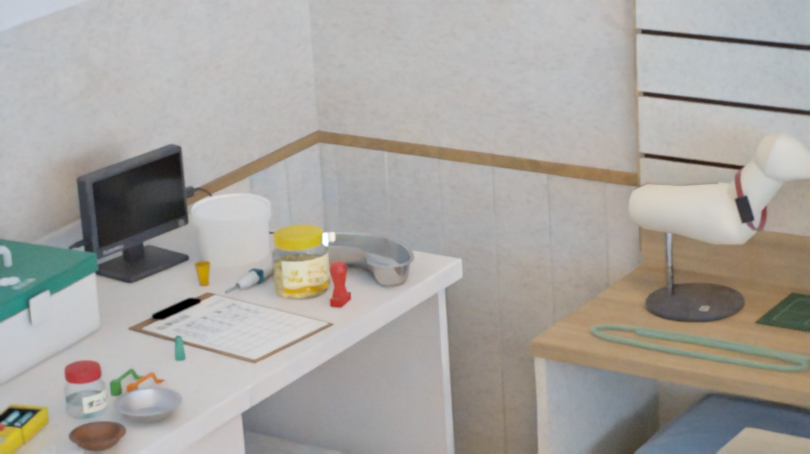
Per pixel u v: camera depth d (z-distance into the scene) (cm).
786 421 359.9
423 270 337.0
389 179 397.0
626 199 372.3
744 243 360.4
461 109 384.6
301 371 309.8
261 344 312.5
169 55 365.4
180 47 367.4
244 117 384.1
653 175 365.8
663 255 369.1
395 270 329.8
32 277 311.1
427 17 382.6
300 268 326.9
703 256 365.1
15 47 335.5
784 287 358.3
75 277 315.5
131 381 304.1
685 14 353.8
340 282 324.5
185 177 373.0
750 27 348.5
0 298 304.2
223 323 320.6
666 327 345.7
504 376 396.7
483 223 389.1
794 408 364.1
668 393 378.3
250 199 349.1
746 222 341.1
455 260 340.2
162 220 345.2
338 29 393.3
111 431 287.0
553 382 348.2
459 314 397.8
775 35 346.6
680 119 360.0
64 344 315.1
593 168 373.7
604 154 372.1
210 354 311.3
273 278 332.1
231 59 379.0
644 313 351.5
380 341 351.9
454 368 402.1
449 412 350.4
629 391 370.1
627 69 364.9
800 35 344.4
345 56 394.2
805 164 336.5
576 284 382.7
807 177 337.4
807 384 322.9
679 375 331.4
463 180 388.6
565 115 373.8
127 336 319.3
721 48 352.2
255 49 384.1
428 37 383.7
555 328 347.8
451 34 381.0
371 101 394.2
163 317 322.8
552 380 347.9
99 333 320.9
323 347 313.5
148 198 342.3
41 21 339.4
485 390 399.9
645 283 363.3
